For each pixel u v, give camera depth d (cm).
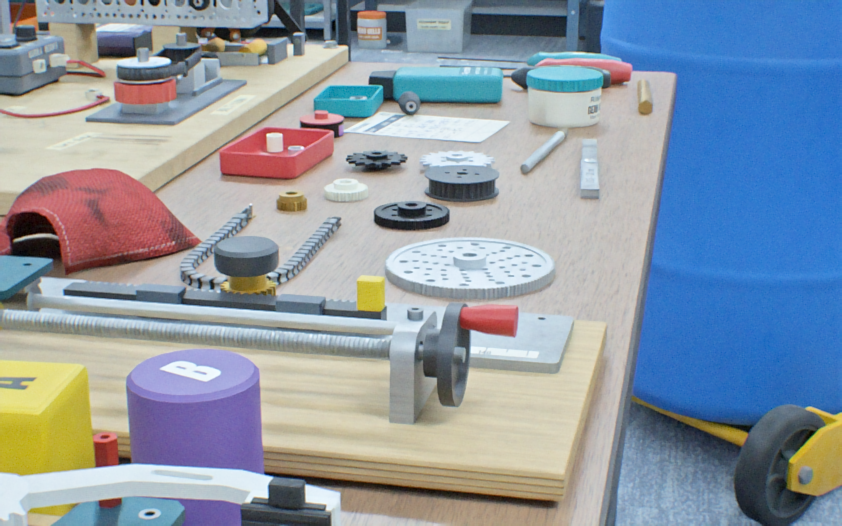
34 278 61.7
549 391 59.8
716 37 201.8
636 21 211.3
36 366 53.4
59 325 60.1
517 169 104.1
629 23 213.0
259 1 134.3
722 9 200.5
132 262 82.5
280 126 118.6
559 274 80.3
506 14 663.9
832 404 217.5
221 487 40.2
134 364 62.8
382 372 61.9
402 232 88.4
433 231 88.6
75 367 53.4
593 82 117.2
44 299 62.7
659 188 99.3
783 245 207.3
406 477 53.8
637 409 246.8
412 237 87.3
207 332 58.6
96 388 60.2
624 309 74.6
